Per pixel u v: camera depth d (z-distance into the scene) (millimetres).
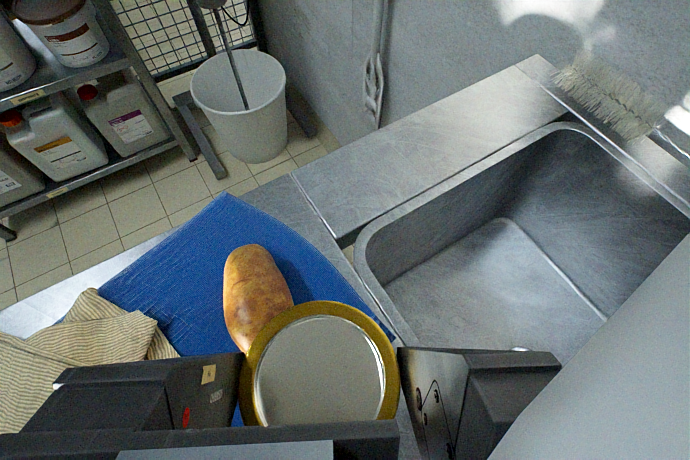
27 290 1266
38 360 280
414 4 745
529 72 485
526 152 445
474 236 615
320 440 72
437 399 118
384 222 376
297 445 71
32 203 1291
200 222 372
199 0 1032
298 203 385
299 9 1244
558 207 528
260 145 1429
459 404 100
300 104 1684
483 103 457
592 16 470
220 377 135
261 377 164
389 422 76
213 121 1321
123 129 1277
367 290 341
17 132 1133
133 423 78
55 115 1127
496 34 609
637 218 431
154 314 328
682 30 399
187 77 1783
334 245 362
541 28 537
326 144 1582
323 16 1116
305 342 171
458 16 661
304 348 170
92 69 1072
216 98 1469
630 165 413
